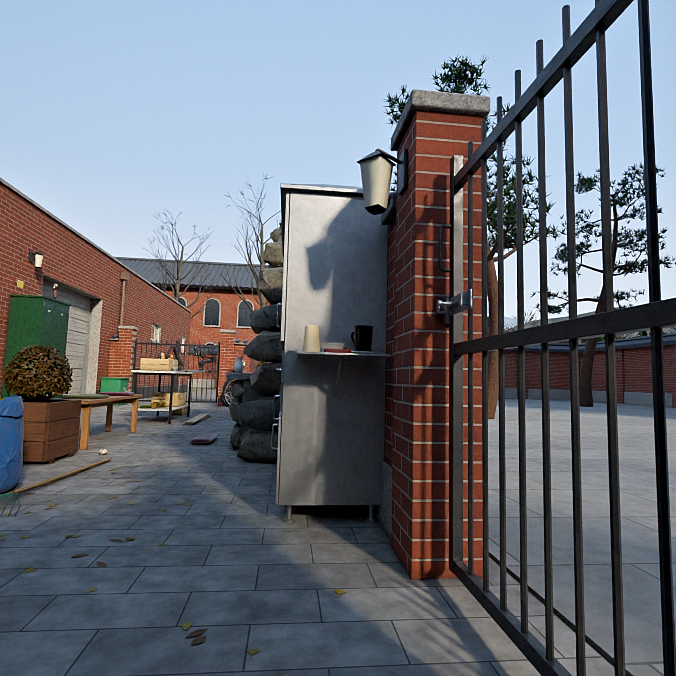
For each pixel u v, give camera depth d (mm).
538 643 1009
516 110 1156
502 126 1231
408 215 1752
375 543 1876
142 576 1511
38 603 1317
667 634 662
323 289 2196
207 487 2742
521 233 1139
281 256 3880
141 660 1067
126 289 11141
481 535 1578
